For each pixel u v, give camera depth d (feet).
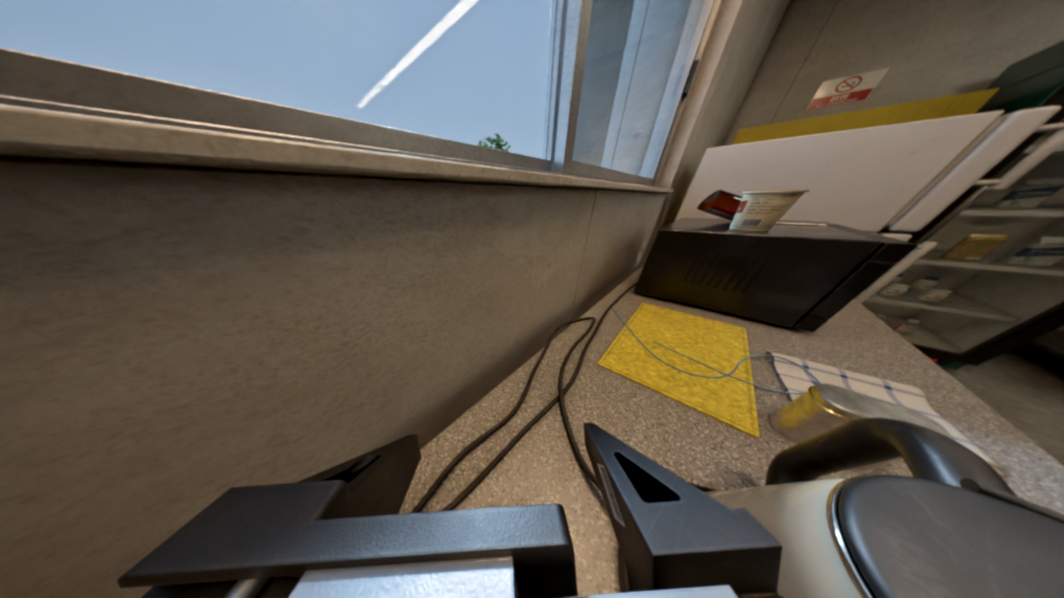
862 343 1.459
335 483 0.179
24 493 0.346
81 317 0.323
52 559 0.392
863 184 2.168
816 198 2.385
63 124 0.239
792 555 0.298
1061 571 0.224
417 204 0.613
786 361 1.272
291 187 0.425
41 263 0.288
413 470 0.292
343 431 0.734
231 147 0.321
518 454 0.863
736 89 3.896
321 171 0.429
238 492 0.177
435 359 0.926
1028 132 1.639
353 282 0.573
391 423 0.886
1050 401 3.454
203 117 0.482
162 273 0.358
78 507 0.391
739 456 0.841
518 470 0.812
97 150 0.257
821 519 0.297
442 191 0.652
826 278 1.374
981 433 0.902
